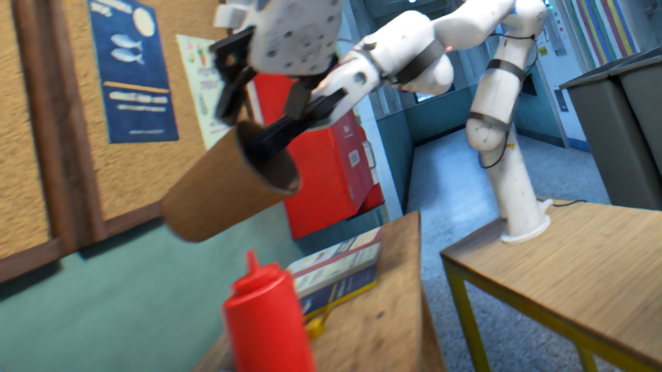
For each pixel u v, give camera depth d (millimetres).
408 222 1059
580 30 3728
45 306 493
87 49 664
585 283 716
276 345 368
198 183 448
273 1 457
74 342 514
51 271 513
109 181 627
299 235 1279
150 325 638
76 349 514
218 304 818
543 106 5089
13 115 512
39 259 479
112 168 640
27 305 474
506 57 1054
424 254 3019
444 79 738
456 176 5376
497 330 1804
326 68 531
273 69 463
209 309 787
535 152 5115
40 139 529
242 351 362
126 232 647
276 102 1346
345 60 662
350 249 941
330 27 521
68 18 645
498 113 963
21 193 492
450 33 858
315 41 505
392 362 486
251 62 449
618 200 1785
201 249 818
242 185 447
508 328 1790
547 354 1548
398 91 11256
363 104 4292
